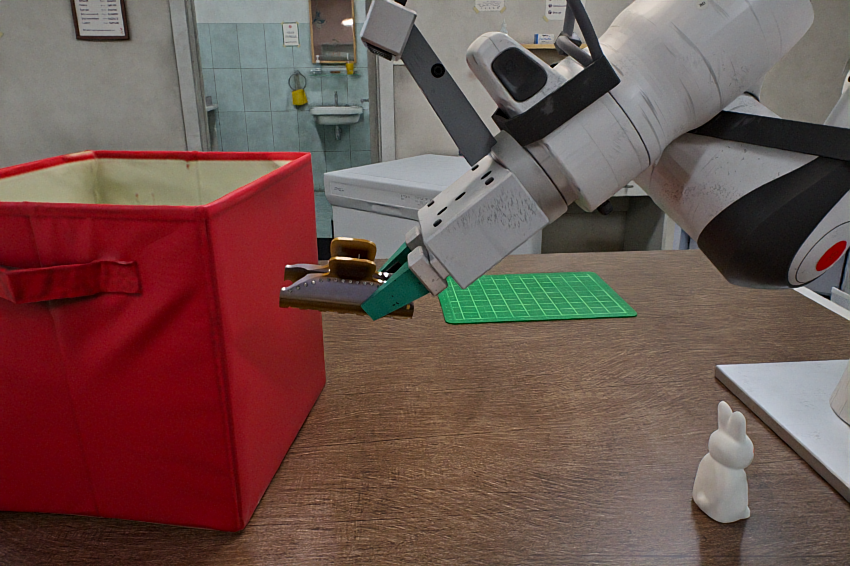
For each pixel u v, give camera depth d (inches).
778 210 15.09
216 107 242.83
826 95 145.04
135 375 20.07
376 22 13.91
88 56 125.52
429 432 27.58
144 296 19.08
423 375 32.51
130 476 21.44
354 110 239.53
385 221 95.19
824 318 39.17
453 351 35.13
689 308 40.85
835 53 142.21
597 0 132.97
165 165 28.79
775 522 22.14
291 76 245.75
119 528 22.07
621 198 146.36
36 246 18.96
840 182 14.78
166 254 18.48
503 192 15.01
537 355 34.59
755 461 25.46
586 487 24.00
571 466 25.23
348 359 34.28
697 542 21.26
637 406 29.51
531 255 51.91
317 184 261.56
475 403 29.86
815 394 29.19
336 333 37.52
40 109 127.55
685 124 15.64
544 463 25.43
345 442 26.90
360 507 23.02
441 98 15.68
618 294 43.32
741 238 15.72
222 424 20.24
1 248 19.05
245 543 21.35
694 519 22.31
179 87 129.17
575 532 21.74
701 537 21.48
